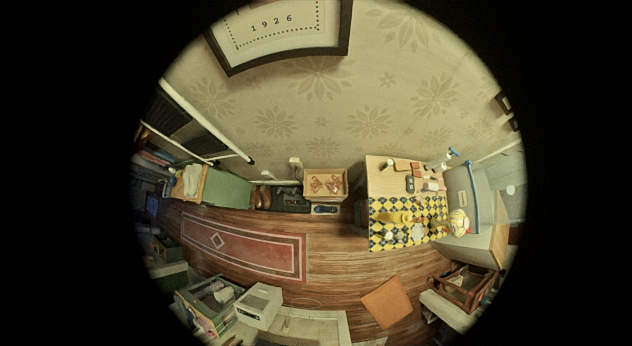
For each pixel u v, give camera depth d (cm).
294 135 48.0
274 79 21.4
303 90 26.4
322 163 78.0
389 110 31.5
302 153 64.4
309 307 96.6
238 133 41.4
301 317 81.6
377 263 111.8
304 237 119.6
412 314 84.7
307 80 23.2
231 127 36.5
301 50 13.9
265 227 121.9
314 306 97.2
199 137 28.9
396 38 9.5
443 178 57.4
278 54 14.0
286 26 8.3
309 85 24.8
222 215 123.5
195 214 120.9
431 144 44.7
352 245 118.0
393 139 47.2
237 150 45.4
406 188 54.9
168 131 17.5
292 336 52.4
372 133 45.1
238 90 21.6
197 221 118.2
